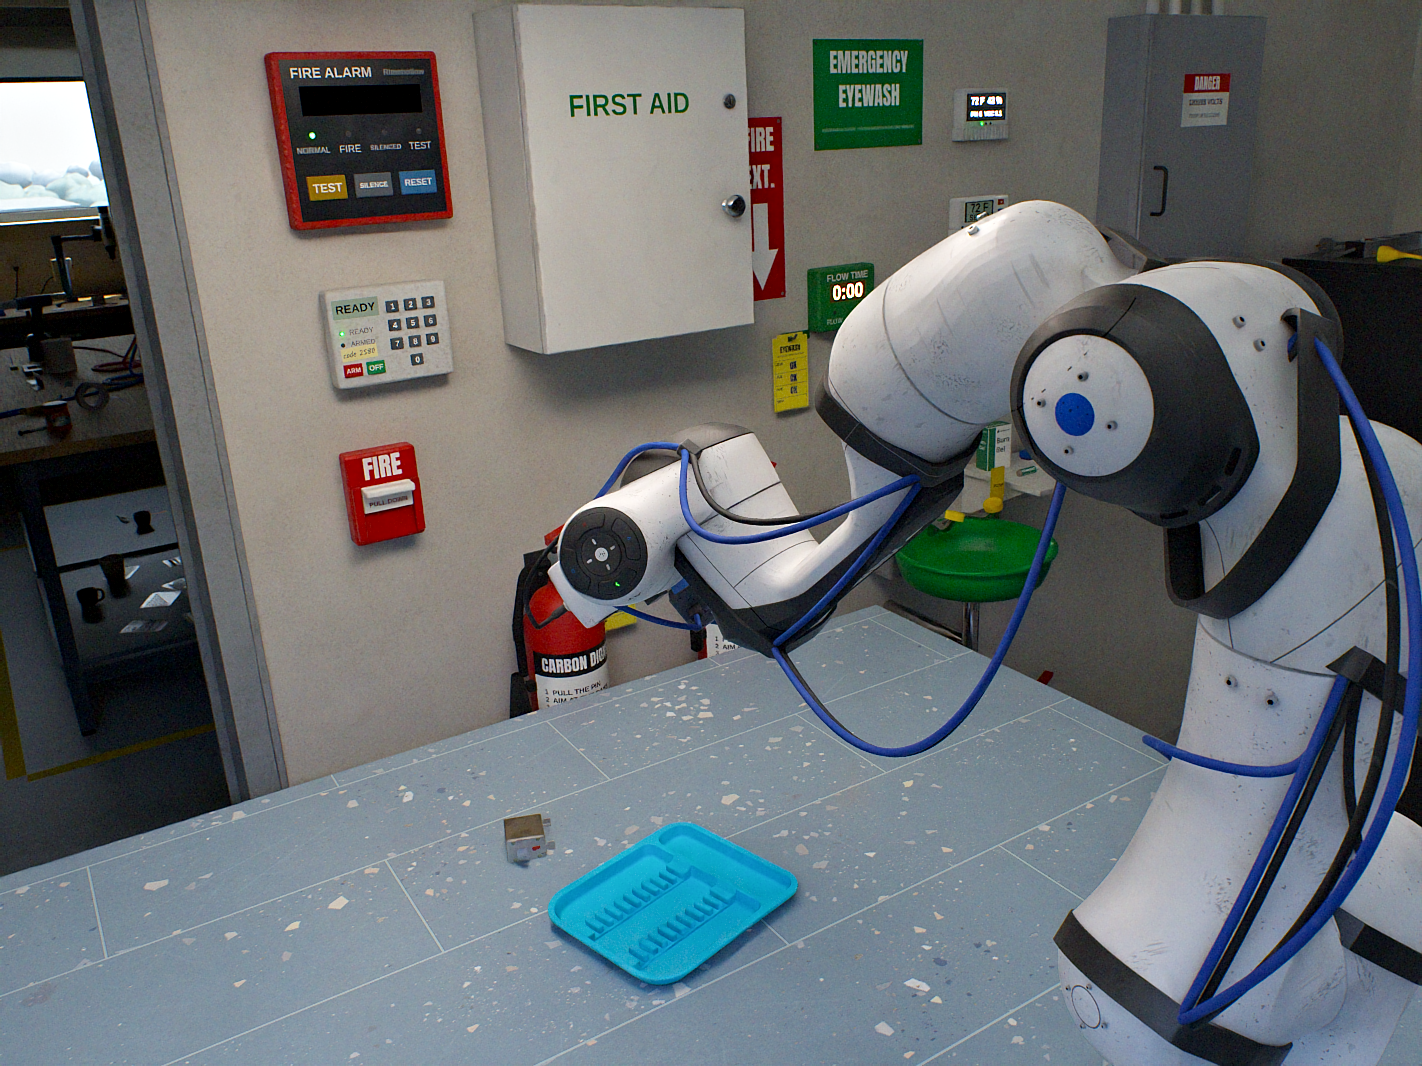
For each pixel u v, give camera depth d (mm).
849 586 795
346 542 1703
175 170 1453
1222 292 560
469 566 1822
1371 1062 652
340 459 1653
